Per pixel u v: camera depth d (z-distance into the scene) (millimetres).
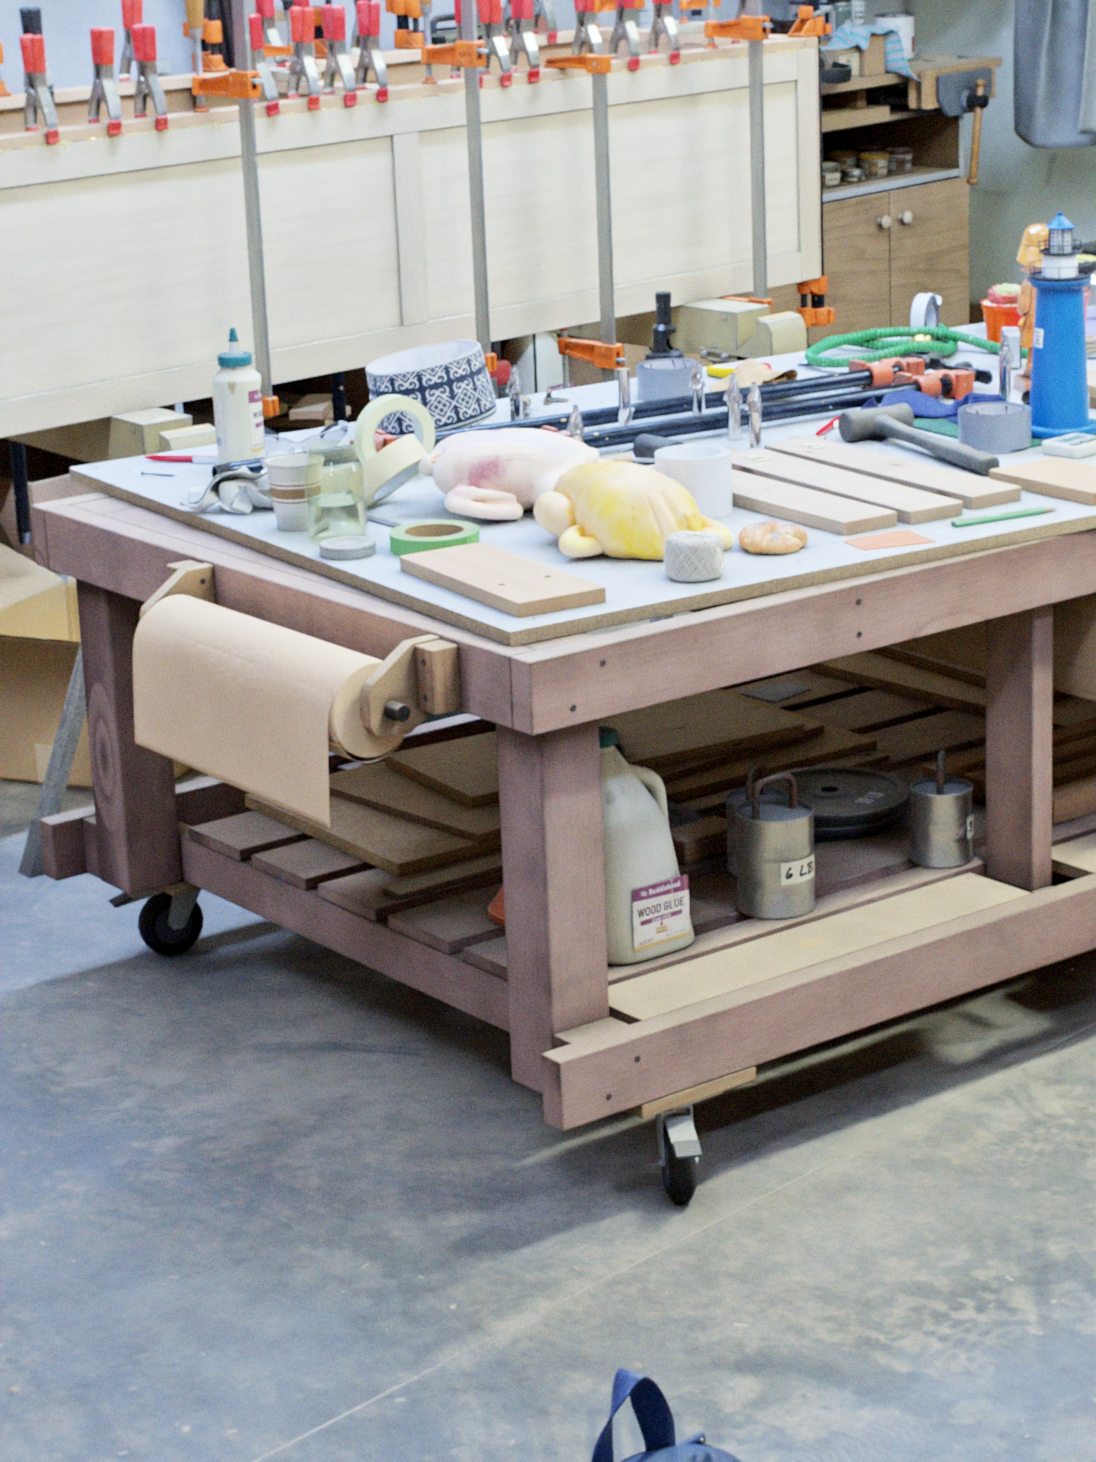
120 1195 4082
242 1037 4574
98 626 4610
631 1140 4182
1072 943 4311
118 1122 4303
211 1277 3849
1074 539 4212
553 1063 3817
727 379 5143
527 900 3879
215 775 4053
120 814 4673
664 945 4120
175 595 4187
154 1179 4124
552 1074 3823
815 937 4173
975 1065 4374
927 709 5140
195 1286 3828
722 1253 3857
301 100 5464
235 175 5398
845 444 4699
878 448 4664
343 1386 3577
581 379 8178
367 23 5559
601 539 4065
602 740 4063
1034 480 4340
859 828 4536
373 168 5594
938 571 4074
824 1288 3759
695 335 6142
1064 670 4394
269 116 5415
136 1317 3757
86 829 4771
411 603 3954
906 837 4539
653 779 4136
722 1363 3594
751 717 4956
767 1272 3804
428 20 5632
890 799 4576
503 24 6534
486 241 5800
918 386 4950
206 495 4407
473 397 4805
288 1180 4105
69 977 4830
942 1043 4452
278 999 4710
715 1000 3975
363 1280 3826
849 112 8471
